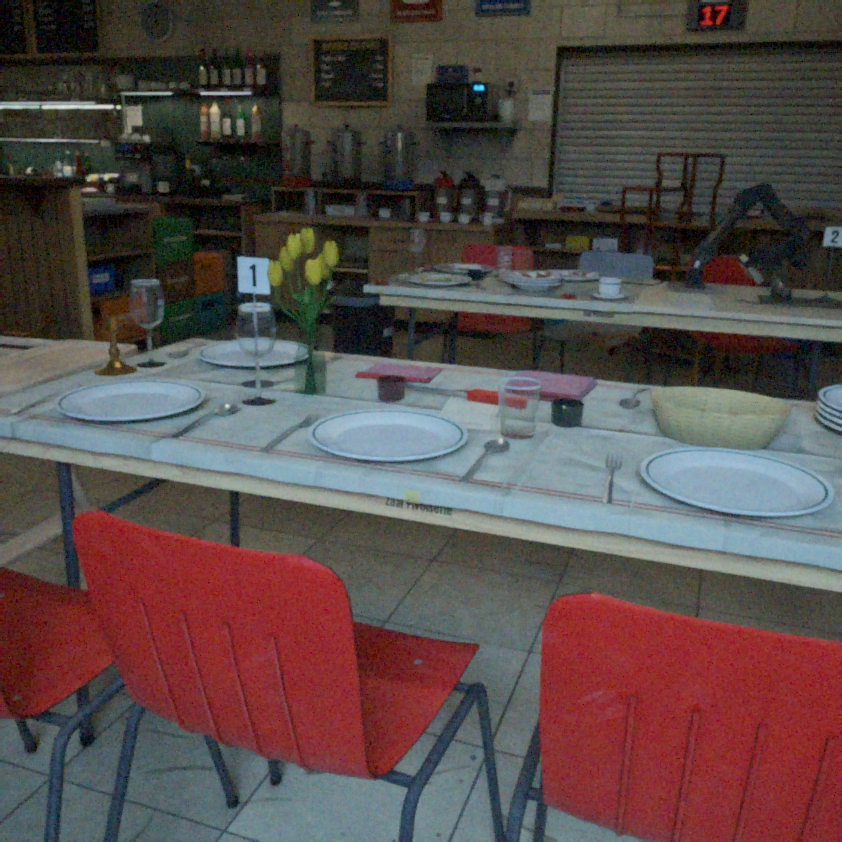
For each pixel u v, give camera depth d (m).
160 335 5.585
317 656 0.910
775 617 2.339
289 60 6.478
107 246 5.386
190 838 1.531
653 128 5.946
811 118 5.601
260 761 1.731
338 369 1.910
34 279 4.831
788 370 5.271
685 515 1.146
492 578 2.523
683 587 2.495
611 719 0.850
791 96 5.609
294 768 1.714
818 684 0.749
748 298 3.133
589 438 1.464
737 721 0.796
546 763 0.928
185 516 2.909
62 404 1.520
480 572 2.558
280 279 1.589
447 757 1.756
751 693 0.776
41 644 1.327
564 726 0.883
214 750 1.523
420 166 6.360
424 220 5.881
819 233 5.565
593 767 0.896
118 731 1.812
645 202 6.097
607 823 0.938
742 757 0.815
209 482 1.407
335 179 6.185
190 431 1.451
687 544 1.115
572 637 0.824
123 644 1.049
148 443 1.384
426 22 6.053
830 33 5.245
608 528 1.150
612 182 6.138
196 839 1.529
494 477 1.270
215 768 1.554
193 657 0.987
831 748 0.772
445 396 1.708
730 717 0.797
